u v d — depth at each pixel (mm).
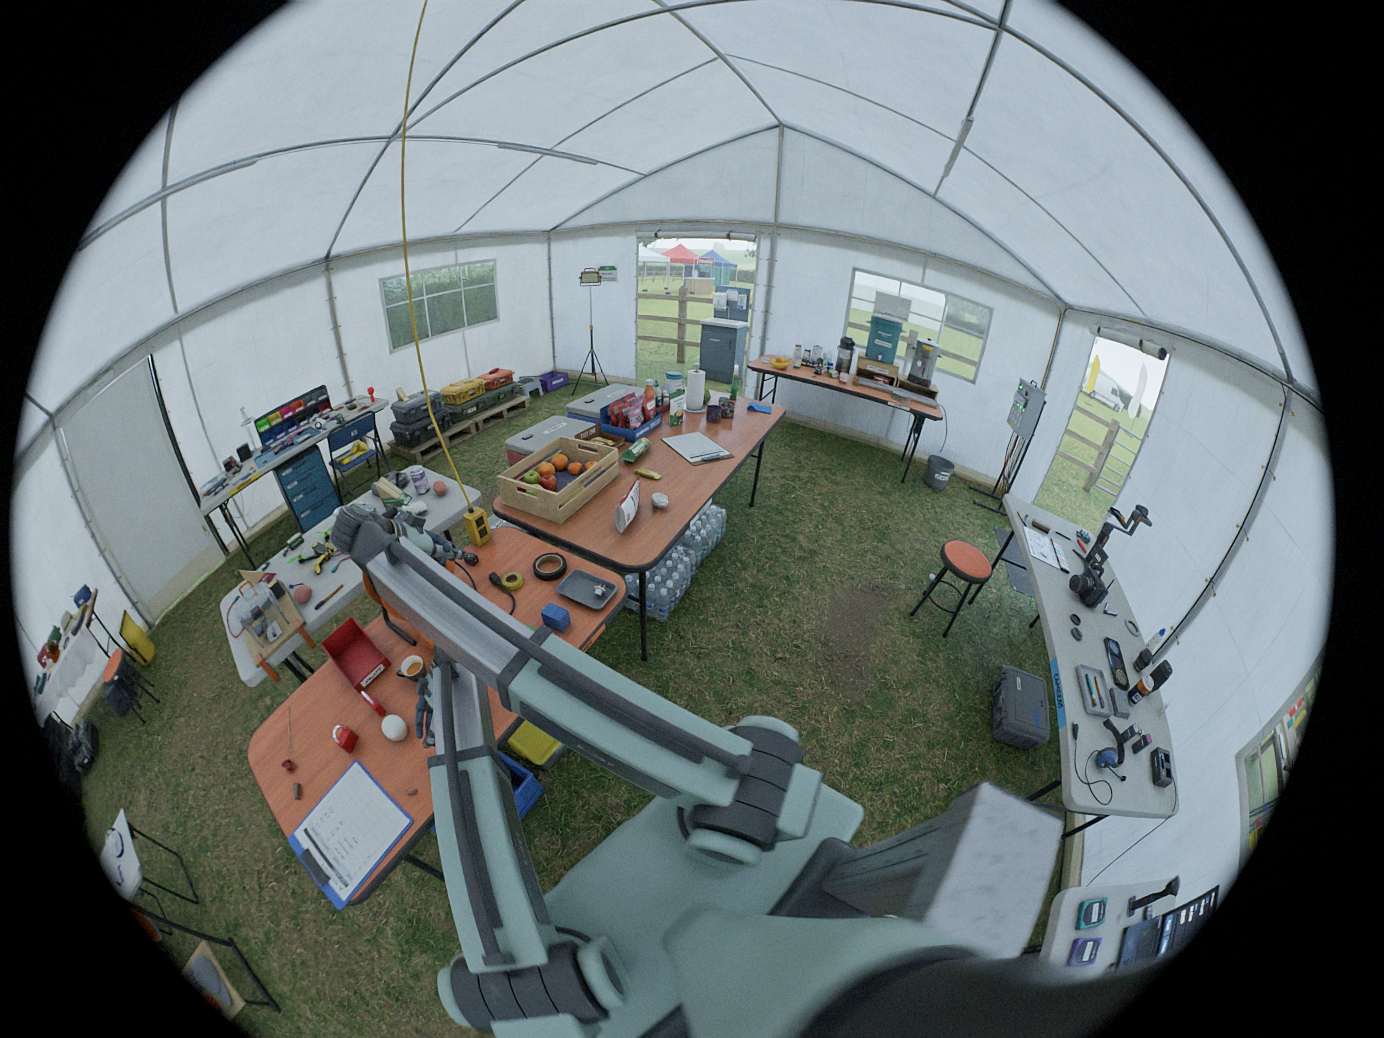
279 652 824
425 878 890
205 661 1288
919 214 2383
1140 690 636
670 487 1608
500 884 266
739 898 371
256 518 2291
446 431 3518
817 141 2350
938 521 2830
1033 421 2406
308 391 2409
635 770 359
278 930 404
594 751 373
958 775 1260
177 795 560
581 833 1158
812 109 1742
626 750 358
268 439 2181
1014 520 1578
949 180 1700
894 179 2279
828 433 4068
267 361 1956
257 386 1953
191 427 1456
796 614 2057
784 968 69
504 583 1123
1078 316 1829
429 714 640
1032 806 180
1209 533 569
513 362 4659
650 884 387
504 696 390
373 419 2387
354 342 2692
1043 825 163
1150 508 1051
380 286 2658
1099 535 1196
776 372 3235
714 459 1809
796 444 3767
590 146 2340
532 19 636
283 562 1127
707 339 5031
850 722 1542
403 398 3114
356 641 906
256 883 526
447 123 1307
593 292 4425
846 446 3830
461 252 3251
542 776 1326
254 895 470
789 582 2250
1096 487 3922
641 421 1964
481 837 307
